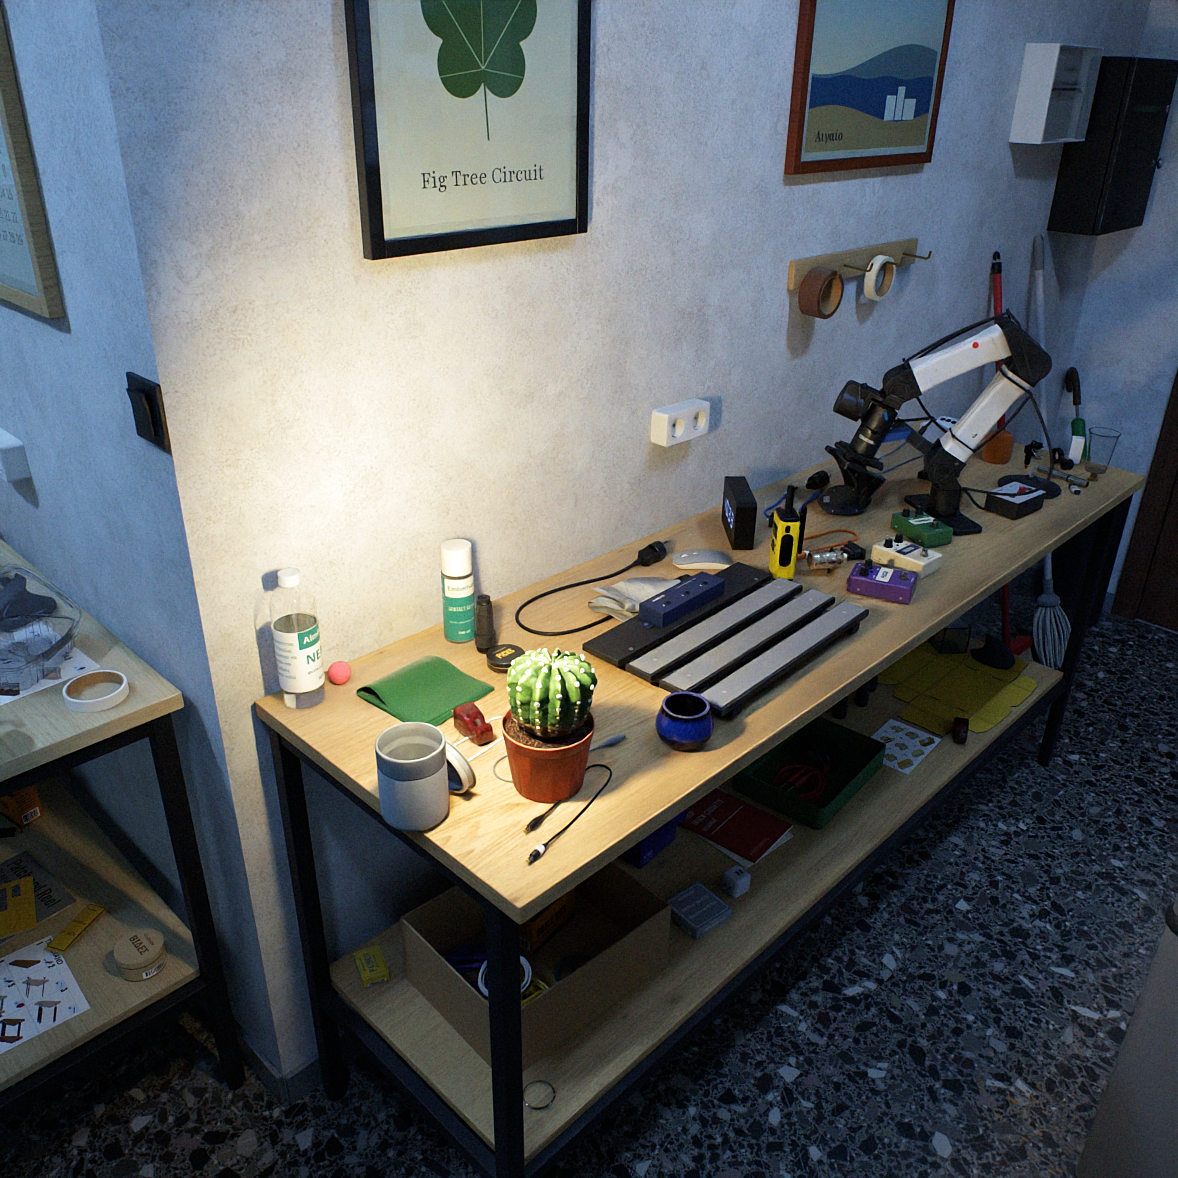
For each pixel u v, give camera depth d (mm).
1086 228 2924
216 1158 1774
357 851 1792
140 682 1549
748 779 2193
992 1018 2068
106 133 1159
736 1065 1962
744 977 1797
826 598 1756
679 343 1966
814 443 2449
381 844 1830
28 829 2080
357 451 1515
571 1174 1762
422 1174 1757
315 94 1289
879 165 2218
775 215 2049
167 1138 1806
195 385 1303
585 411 1840
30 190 1343
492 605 1790
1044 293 3143
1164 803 2692
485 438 1689
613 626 1730
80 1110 1850
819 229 2174
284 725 1458
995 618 3596
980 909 2340
